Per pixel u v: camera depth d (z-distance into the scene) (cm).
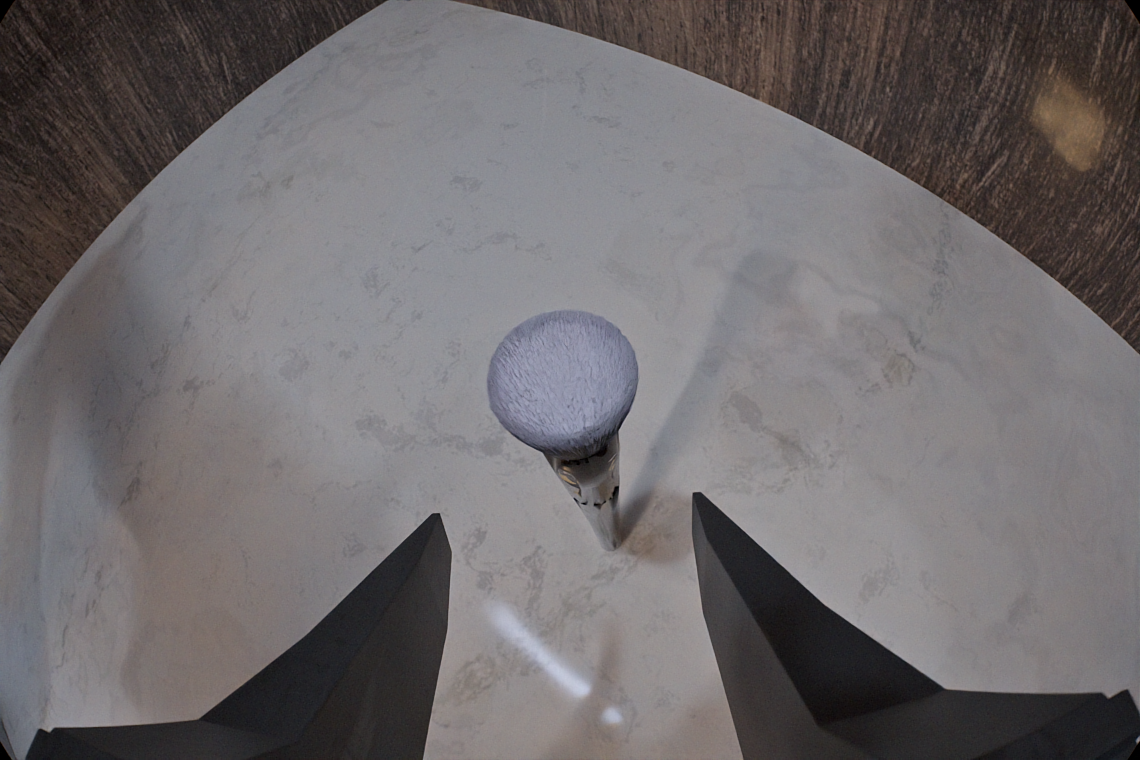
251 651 26.3
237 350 35.9
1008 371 27.8
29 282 42.0
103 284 43.0
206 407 34.1
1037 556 22.8
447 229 37.8
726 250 34.0
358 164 42.8
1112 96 18.1
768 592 7.6
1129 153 19.4
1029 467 25.1
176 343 37.3
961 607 22.7
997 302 29.9
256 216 42.2
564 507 28.3
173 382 35.6
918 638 22.5
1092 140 21.2
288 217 41.3
